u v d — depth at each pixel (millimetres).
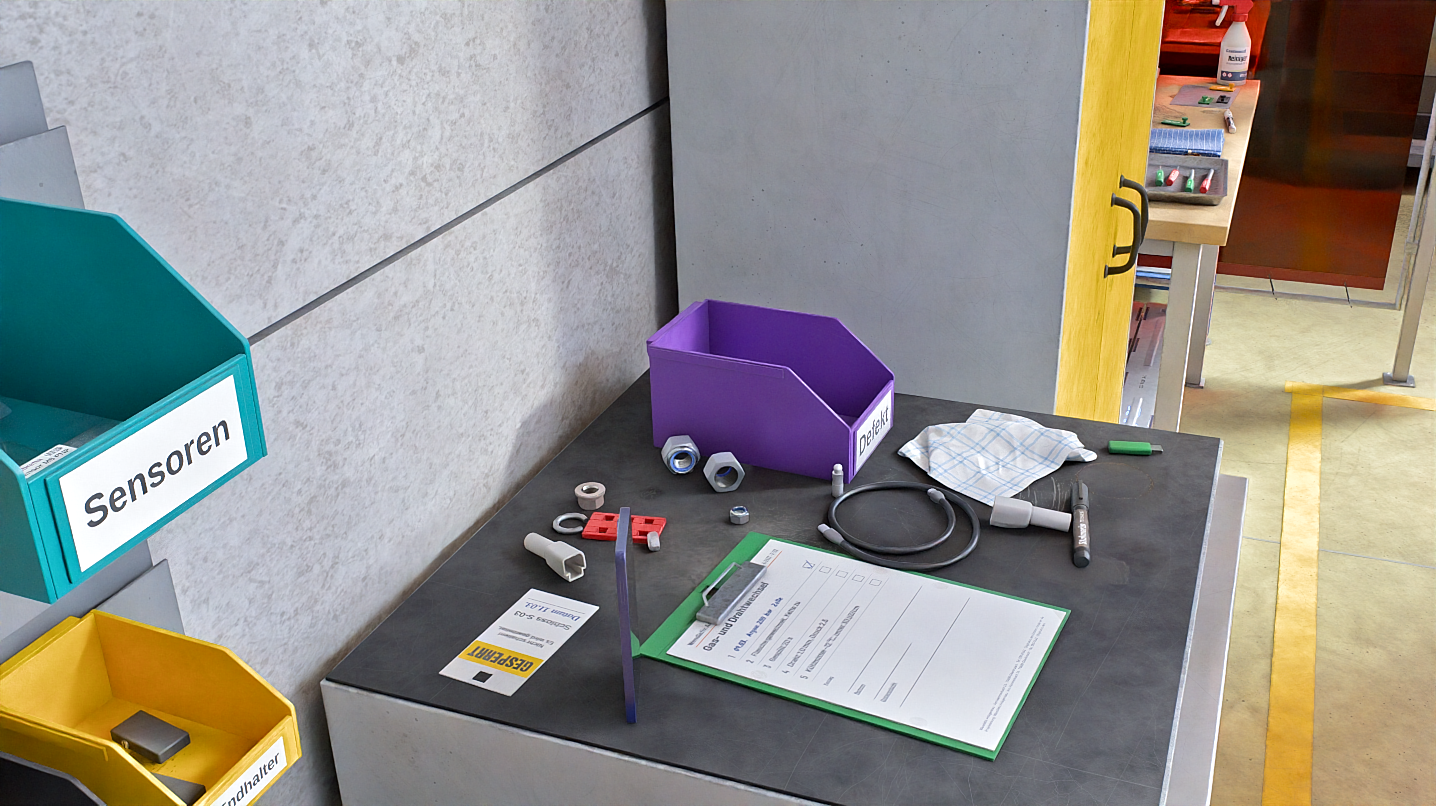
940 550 1375
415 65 1284
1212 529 1454
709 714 1156
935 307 1721
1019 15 1539
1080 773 1080
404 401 1344
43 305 753
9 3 870
